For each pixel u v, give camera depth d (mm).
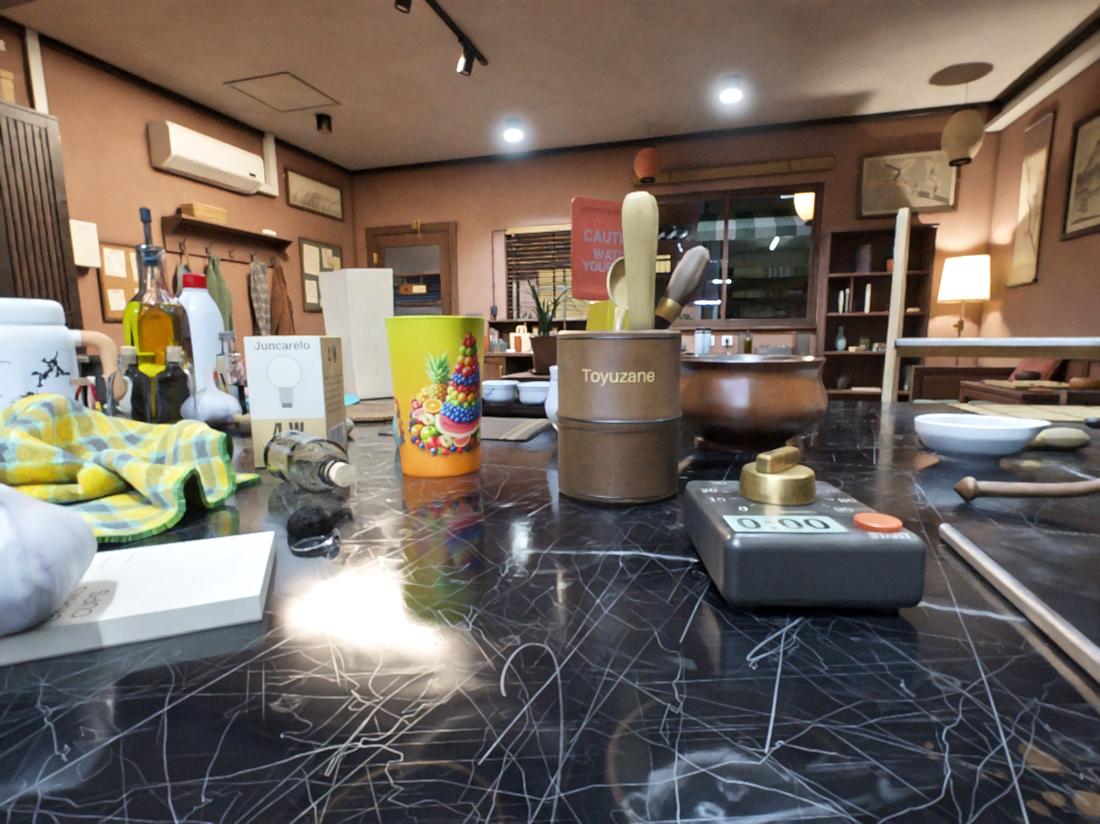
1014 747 150
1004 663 188
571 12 3135
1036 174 3849
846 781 139
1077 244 3396
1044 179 3747
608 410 355
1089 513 342
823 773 141
